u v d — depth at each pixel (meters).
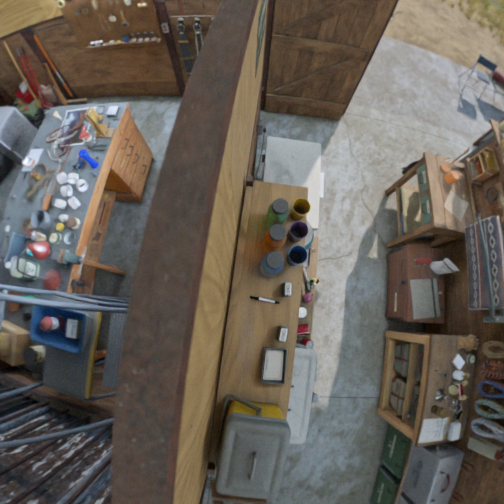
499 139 1.434
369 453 2.191
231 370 0.975
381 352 2.459
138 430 0.274
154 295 0.316
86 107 2.014
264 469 0.677
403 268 2.326
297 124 3.098
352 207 2.836
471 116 3.334
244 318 1.025
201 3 1.854
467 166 1.909
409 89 3.375
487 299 1.393
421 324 2.530
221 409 0.936
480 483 1.093
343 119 3.144
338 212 2.817
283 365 0.979
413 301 2.157
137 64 2.636
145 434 0.273
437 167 2.032
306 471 2.152
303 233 1.061
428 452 1.490
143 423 0.277
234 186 0.738
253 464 0.653
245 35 0.451
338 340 2.488
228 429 0.710
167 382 0.291
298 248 1.018
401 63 3.543
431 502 1.232
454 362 1.638
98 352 2.179
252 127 1.239
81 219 1.750
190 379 0.398
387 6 1.499
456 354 1.672
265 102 2.958
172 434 0.280
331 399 2.344
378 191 2.896
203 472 0.817
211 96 0.394
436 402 1.608
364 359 2.442
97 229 2.407
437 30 4.044
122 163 2.187
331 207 2.830
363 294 2.603
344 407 2.323
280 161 1.999
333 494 2.073
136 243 2.688
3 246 1.530
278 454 0.693
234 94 0.446
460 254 2.106
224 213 0.590
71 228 1.732
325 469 2.155
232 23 0.451
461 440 1.520
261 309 1.034
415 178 2.962
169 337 0.304
